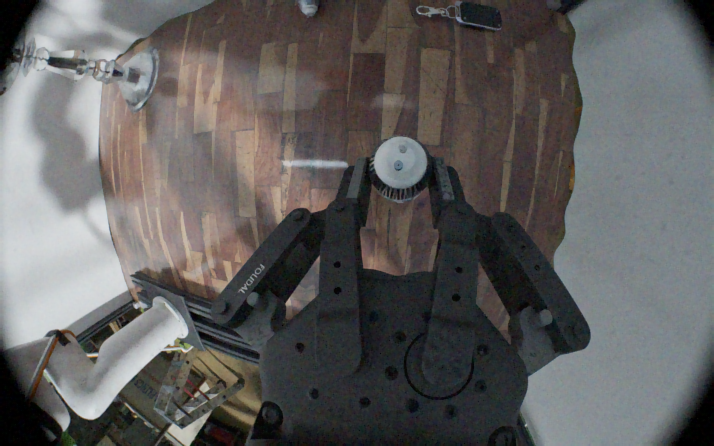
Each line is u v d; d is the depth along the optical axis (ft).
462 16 0.651
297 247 0.328
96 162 1.069
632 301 0.387
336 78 0.820
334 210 0.286
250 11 0.751
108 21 0.456
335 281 0.197
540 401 0.699
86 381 0.352
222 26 0.778
